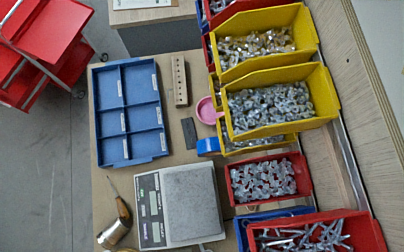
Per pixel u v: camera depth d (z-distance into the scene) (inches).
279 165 24.16
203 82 39.08
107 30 83.19
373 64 13.39
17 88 62.26
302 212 23.32
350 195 15.92
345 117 15.60
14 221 67.07
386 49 12.57
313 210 20.84
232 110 17.89
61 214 67.53
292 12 18.44
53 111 75.50
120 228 31.11
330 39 15.93
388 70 12.65
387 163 12.72
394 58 12.18
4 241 65.73
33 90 59.40
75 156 71.79
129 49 50.25
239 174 23.44
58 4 51.60
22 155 71.89
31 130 73.90
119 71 38.33
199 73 39.50
